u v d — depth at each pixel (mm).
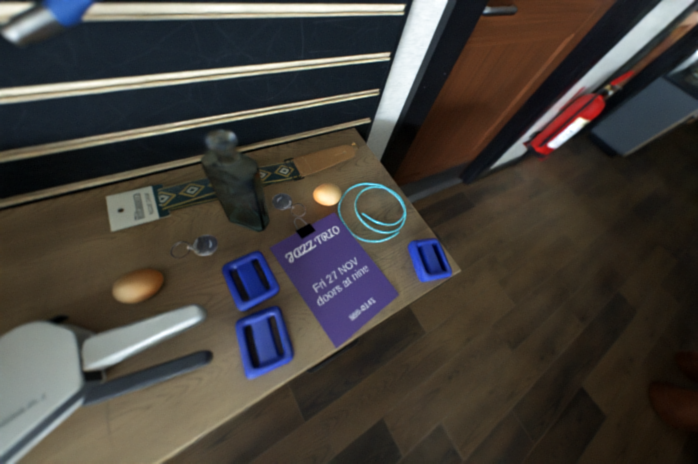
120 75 312
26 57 261
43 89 297
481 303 1349
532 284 1478
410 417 1029
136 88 331
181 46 318
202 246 399
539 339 1315
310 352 360
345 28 405
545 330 1348
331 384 1029
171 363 297
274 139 542
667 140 2819
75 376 268
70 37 265
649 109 2060
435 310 1277
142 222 394
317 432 945
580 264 1633
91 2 219
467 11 495
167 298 357
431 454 983
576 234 1765
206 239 406
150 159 423
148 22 285
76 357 276
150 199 415
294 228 451
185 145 434
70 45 270
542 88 1188
